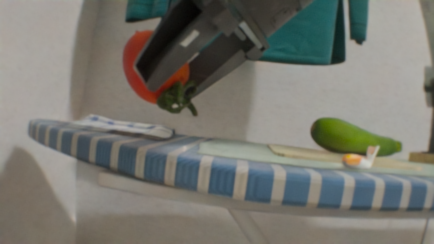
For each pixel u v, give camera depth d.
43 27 0.488
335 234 0.668
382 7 0.667
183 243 0.686
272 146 0.452
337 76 0.672
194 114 0.263
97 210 0.697
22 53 0.440
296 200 0.235
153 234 0.690
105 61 0.700
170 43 0.234
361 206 0.233
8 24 0.384
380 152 0.452
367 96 0.668
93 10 0.675
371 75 0.668
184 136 0.519
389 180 0.237
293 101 0.677
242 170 0.243
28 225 0.491
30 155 0.502
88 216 0.699
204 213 0.684
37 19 0.463
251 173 0.240
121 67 0.697
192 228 0.685
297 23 0.526
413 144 0.660
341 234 0.667
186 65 0.263
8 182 0.432
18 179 0.463
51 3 0.494
